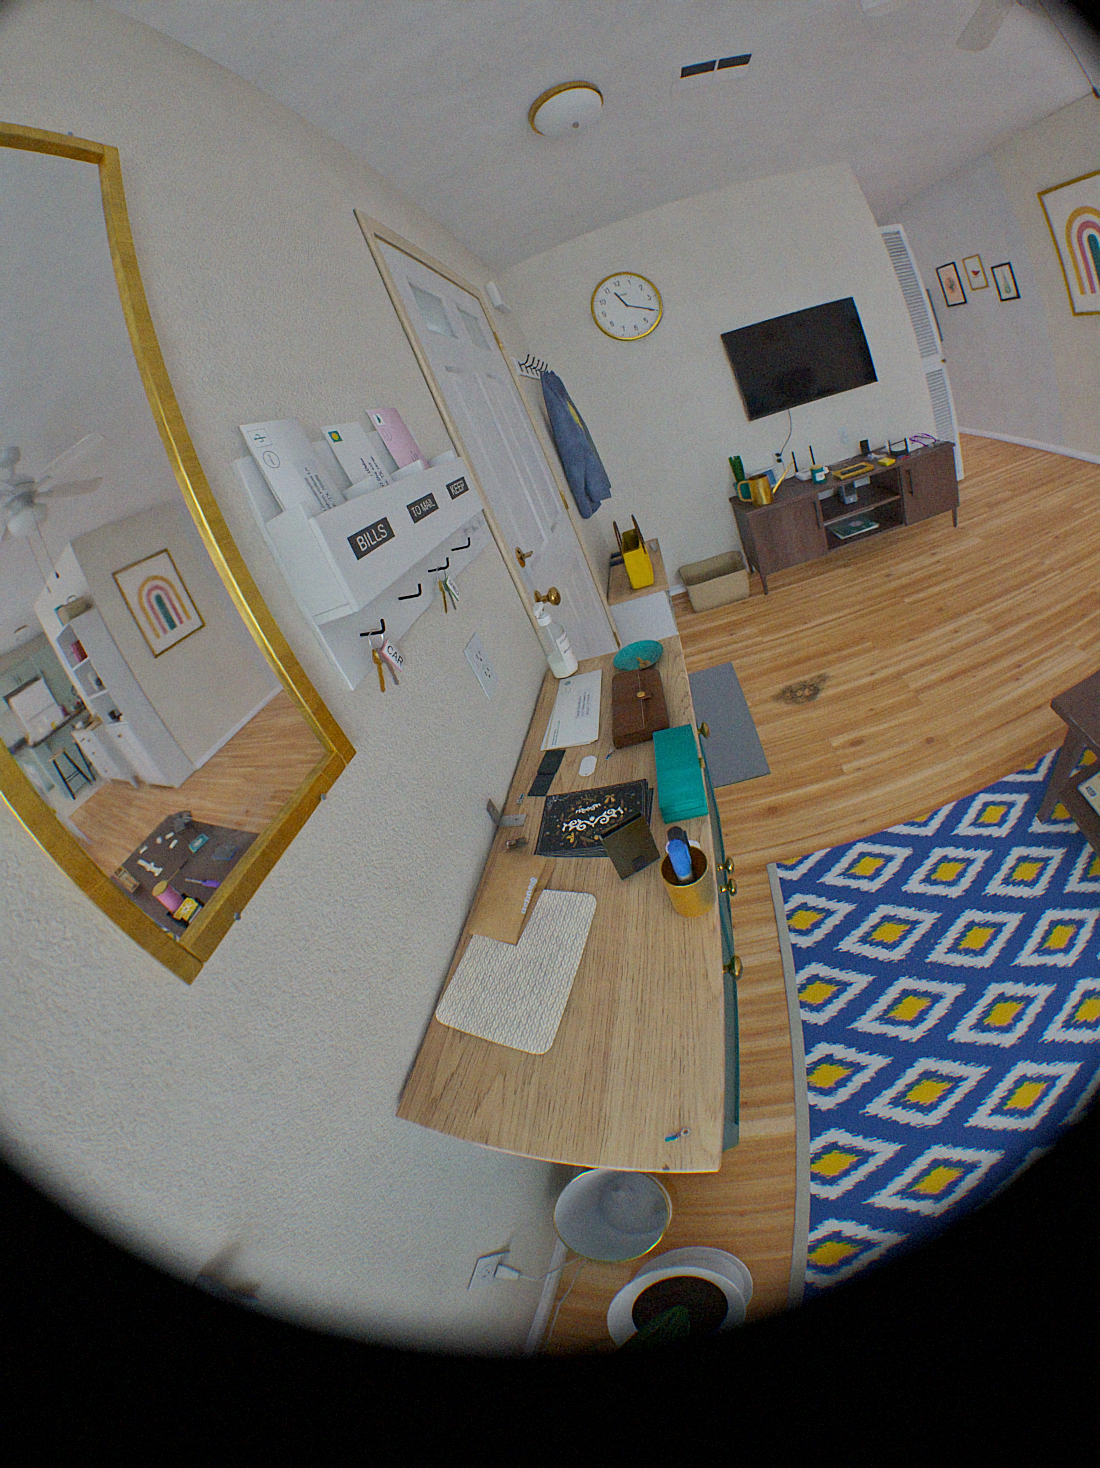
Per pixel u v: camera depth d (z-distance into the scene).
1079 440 1.510
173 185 0.347
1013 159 0.937
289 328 0.556
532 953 0.422
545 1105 0.233
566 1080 0.256
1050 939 0.294
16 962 0.085
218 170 0.428
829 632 1.825
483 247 1.985
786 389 2.235
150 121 0.288
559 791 0.698
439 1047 0.322
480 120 0.976
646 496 2.752
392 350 0.856
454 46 0.627
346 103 0.708
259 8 0.316
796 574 2.443
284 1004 0.244
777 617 2.153
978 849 0.632
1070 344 1.298
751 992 0.686
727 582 2.465
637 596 2.164
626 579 2.377
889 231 1.849
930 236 2.250
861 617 1.786
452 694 0.703
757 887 0.962
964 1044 0.259
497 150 1.175
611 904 0.458
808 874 0.909
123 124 0.248
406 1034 0.330
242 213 0.479
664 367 2.435
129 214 0.289
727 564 2.735
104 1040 0.102
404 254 1.080
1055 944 0.273
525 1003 0.357
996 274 1.727
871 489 2.226
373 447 0.678
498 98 0.888
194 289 0.389
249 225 0.493
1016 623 1.129
